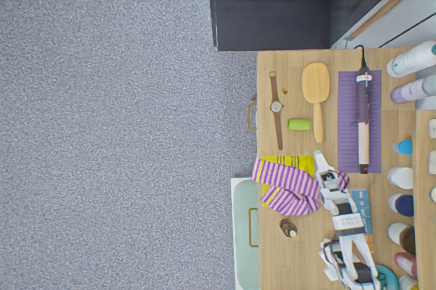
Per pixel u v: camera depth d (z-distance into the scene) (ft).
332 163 3.213
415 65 2.834
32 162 5.673
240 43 5.251
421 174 2.661
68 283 5.673
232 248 5.673
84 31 5.673
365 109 3.056
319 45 5.467
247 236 4.121
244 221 4.127
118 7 5.673
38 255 5.673
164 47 5.673
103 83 5.673
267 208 3.213
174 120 5.673
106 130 5.673
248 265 4.122
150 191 5.673
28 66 5.673
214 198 5.673
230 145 5.673
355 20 4.477
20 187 5.673
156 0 5.673
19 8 5.673
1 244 5.673
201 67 5.673
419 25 3.294
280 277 3.213
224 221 5.673
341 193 2.605
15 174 5.673
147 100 5.673
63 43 5.673
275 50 5.662
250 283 4.135
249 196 4.124
